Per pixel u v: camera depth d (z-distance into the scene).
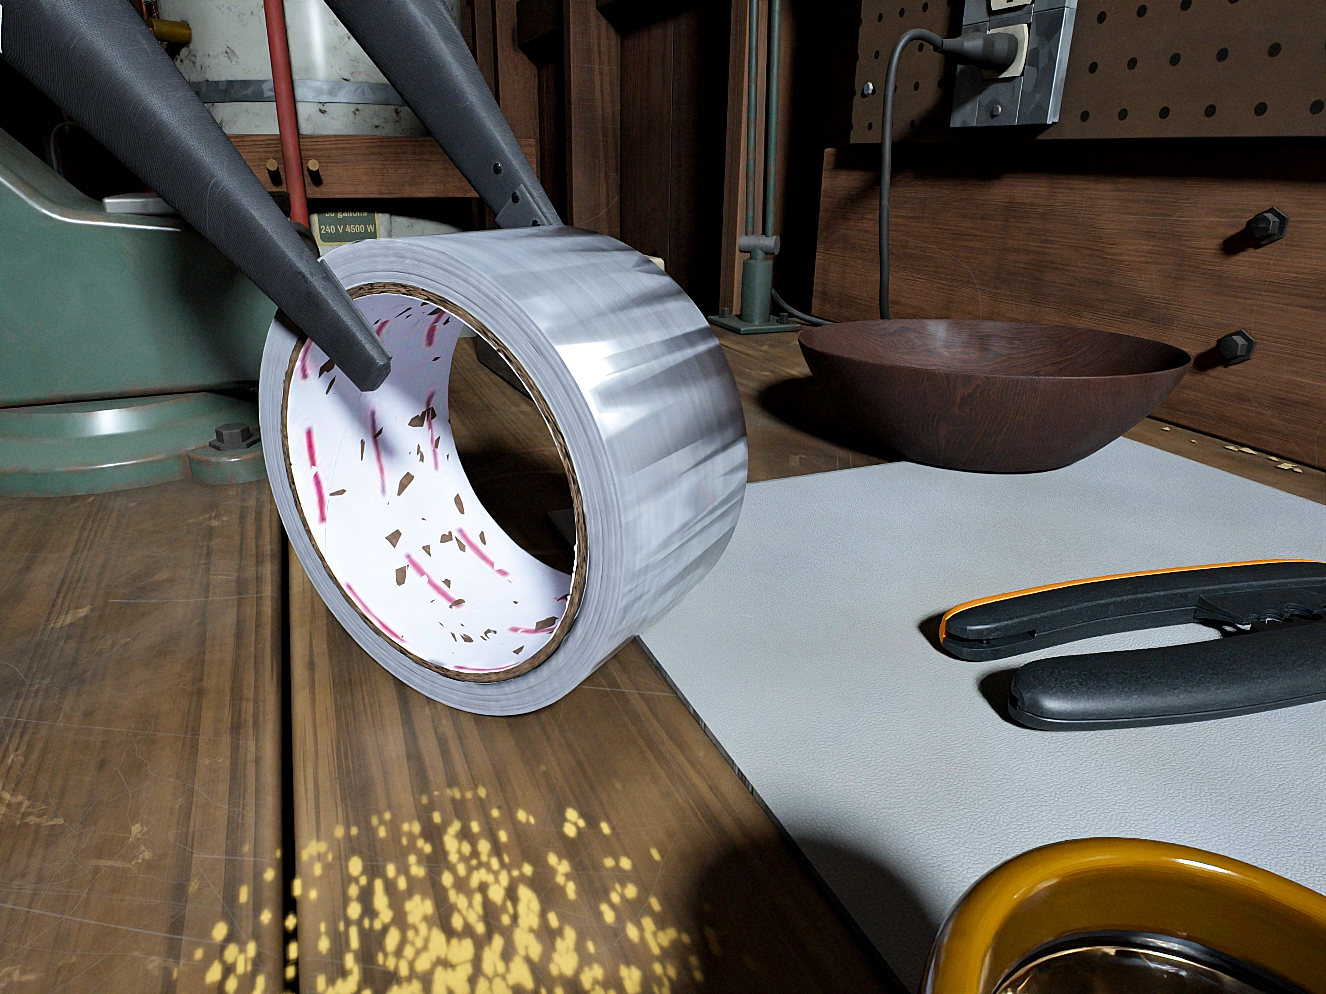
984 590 0.267
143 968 0.139
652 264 0.204
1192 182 0.429
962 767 0.187
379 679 0.221
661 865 0.163
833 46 0.865
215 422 0.376
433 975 0.140
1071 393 0.318
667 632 0.240
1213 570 0.250
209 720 0.203
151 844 0.165
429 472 0.252
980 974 0.067
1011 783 0.182
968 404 0.330
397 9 0.212
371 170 1.249
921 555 0.291
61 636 0.237
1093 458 0.394
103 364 0.355
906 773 0.185
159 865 0.160
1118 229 0.472
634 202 1.421
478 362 0.575
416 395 0.245
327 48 1.238
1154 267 0.455
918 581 0.273
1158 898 0.079
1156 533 0.312
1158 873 0.078
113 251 0.342
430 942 0.146
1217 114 0.397
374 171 1.251
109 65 0.158
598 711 0.210
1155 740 0.197
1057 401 0.321
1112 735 0.198
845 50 0.848
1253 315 0.409
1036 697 0.193
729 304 0.965
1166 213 0.444
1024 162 0.527
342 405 0.221
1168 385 0.335
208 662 0.226
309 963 0.142
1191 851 0.079
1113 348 0.425
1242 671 0.200
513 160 0.217
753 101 0.646
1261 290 0.404
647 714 0.209
